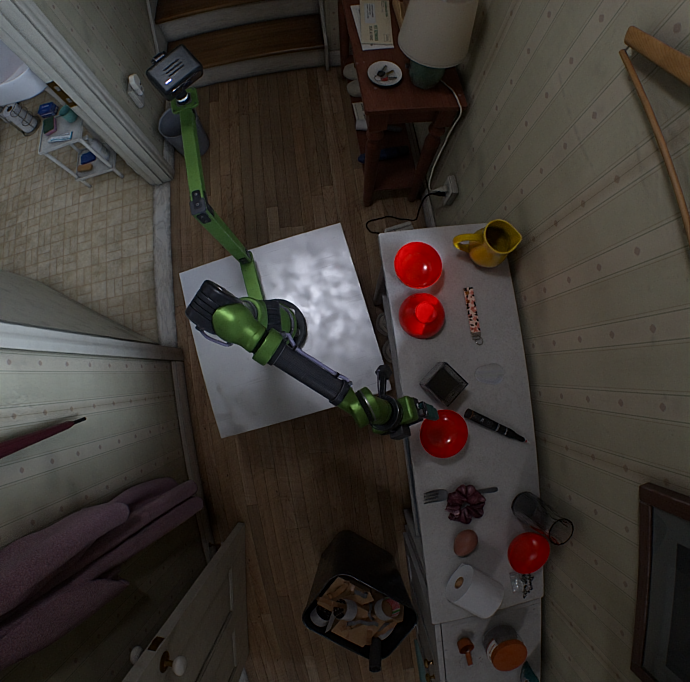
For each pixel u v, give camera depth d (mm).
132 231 1784
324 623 1211
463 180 1248
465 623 935
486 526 939
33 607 539
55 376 862
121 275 1766
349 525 1706
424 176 1543
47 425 800
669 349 481
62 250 1768
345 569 1259
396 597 1237
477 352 973
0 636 433
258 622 1653
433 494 938
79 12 910
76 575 692
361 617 1219
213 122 1839
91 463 952
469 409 941
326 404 1126
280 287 1149
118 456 1099
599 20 444
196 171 695
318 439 1733
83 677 645
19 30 703
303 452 1727
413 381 963
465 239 866
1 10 621
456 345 973
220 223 786
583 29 487
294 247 1159
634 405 576
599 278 636
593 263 647
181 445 1593
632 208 512
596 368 684
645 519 517
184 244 1785
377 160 1366
